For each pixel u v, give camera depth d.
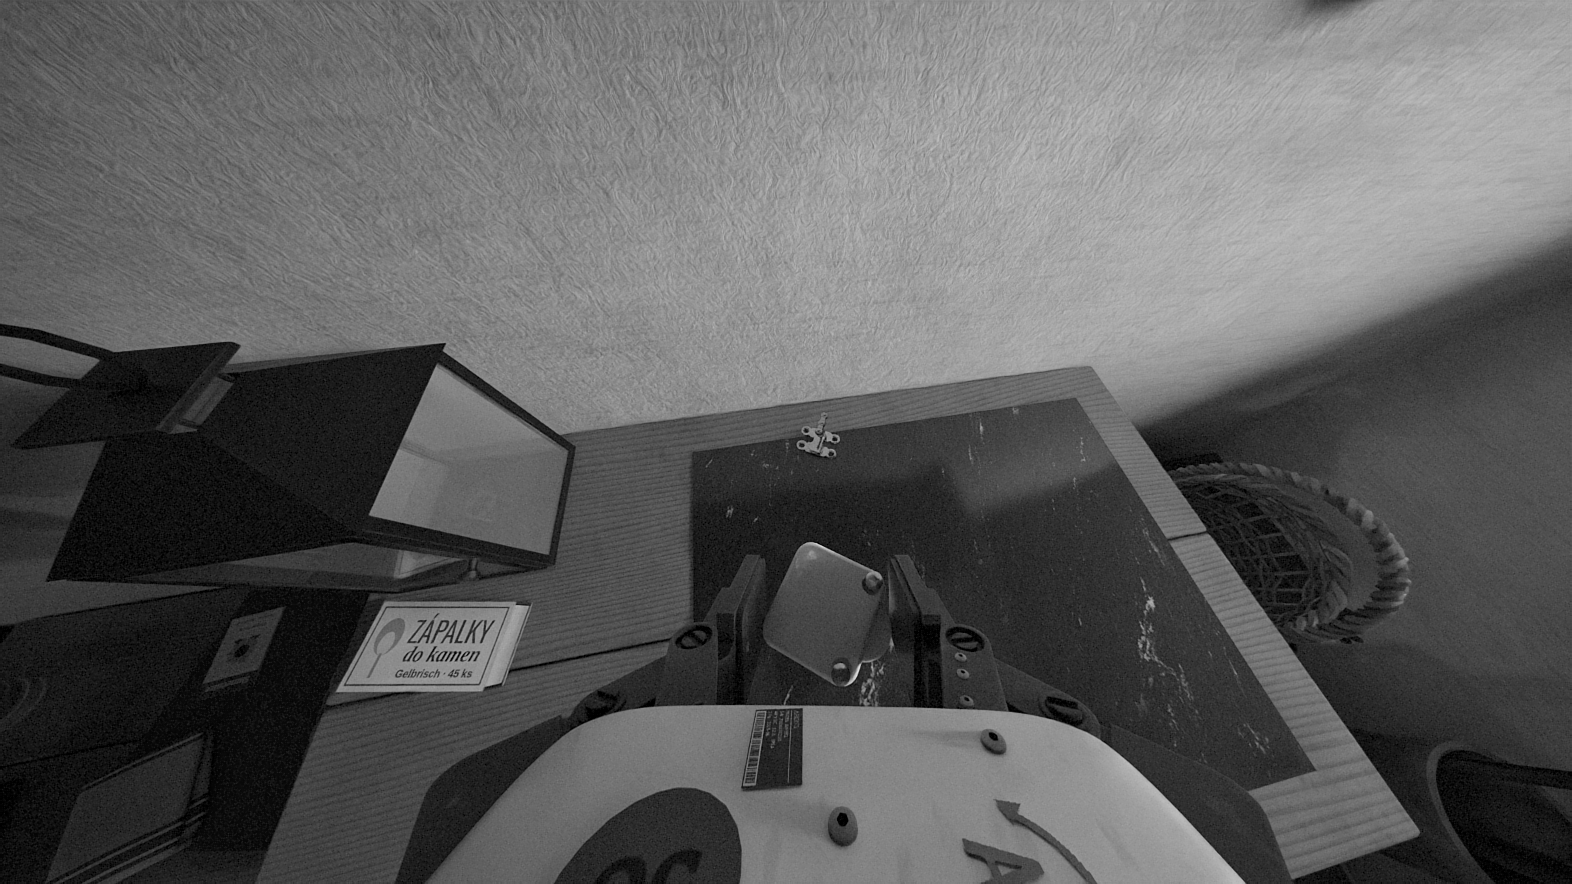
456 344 0.273
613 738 0.056
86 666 0.594
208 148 0.158
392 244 0.204
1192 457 0.905
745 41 0.157
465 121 0.164
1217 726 0.286
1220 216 0.294
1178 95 0.208
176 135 0.152
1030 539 0.356
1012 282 0.319
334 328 0.244
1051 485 0.385
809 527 0.355
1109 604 0.328
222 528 0.172
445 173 0.180
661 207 0.212
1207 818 0.056
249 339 0.240
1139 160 0.239
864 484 0.379
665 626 0.310
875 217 0.241
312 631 0.627
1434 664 0.678
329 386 0.199
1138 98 0.205
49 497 0.348
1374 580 0.735
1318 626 0.507
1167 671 0.303
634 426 0.407
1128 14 0.172
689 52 0.157
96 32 0.127
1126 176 0.247
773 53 0.162
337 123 0.158
